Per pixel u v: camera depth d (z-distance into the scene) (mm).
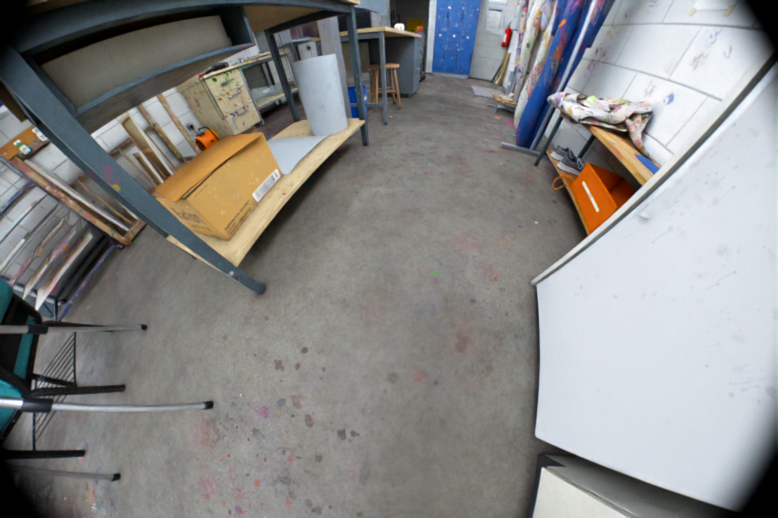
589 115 517
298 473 342
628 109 454
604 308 282
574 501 147
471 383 470
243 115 1609
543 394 373
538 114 996
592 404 229
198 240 384
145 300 643
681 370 106
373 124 1534
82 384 349
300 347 552
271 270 721
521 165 1100
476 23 2308
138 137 885
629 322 215
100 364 427
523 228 784
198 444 348
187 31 223
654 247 191
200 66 330
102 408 169
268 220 619
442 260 711
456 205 879
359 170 1086
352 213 877
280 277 701
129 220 975
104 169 159
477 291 632
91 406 151
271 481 321
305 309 625
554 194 925
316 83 750
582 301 351
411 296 638
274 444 383
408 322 588
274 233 837
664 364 133
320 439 400
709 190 99
